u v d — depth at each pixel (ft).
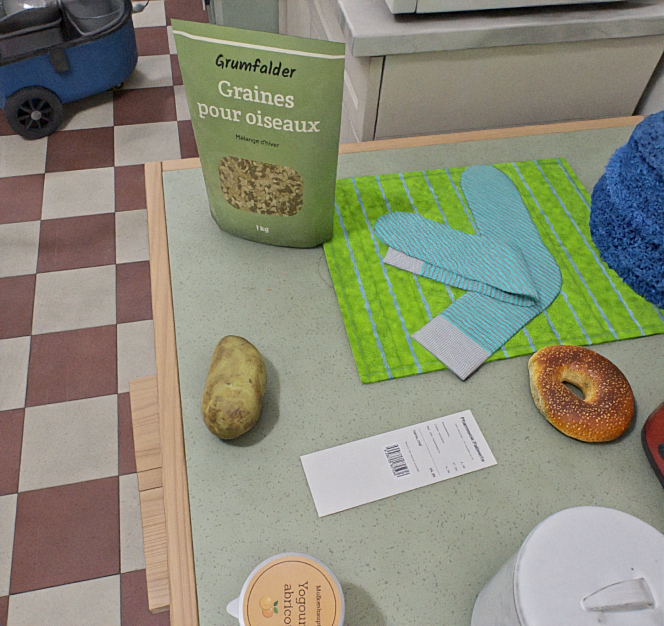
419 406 2.008
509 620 1.320
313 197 2.194
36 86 6.217
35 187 6.110
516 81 2.892
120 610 3.876
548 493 1.851
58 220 5.855
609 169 2.354
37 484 4.327
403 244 2.386
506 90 2.920
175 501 1.786
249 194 2.217
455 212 2.542
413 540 1.750
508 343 2.157
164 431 1.915
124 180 6.225
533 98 2.989
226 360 1.919
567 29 2.710
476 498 1.832
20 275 5.444
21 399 4.715
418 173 2.677
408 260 2.355
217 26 1.843
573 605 1.250
